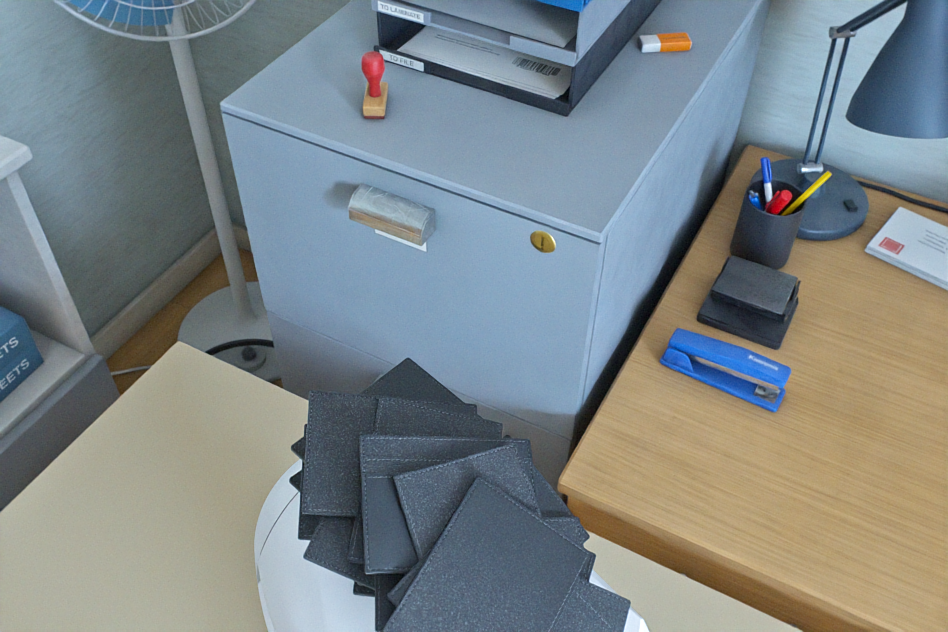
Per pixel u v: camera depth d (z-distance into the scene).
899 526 1.003
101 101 1.856
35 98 1.712
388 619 0.479
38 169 1.776
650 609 0.903
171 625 0.886
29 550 0.938
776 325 1.185
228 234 1.942
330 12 1.745
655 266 1.239
